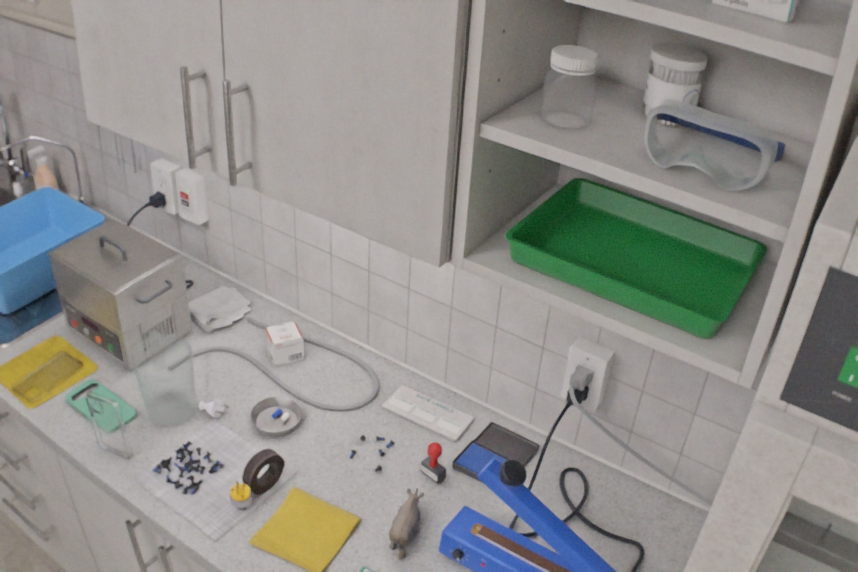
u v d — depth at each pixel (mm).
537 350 1521
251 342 1779
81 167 2156
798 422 677
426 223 1101
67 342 1726
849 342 624
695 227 1172
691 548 1385
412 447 1555
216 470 1459
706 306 1056
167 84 1279
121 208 2124
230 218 1865
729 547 754
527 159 1185
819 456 654
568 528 1222
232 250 1916
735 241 1146
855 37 714
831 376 646
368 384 1694
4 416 1673
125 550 1654
